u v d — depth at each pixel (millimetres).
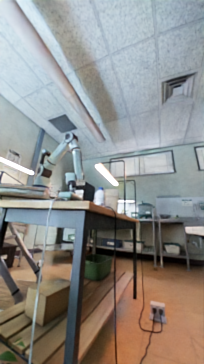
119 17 1362
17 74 2048
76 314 388
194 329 852
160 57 1714
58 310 638
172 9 1244
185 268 2374
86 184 3750
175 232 2996
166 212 3208
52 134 3544
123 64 1845
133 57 1748
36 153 3083
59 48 1692
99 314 678
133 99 2388
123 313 1044
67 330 381
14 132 2646
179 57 1685
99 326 588
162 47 1601
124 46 1634
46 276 1683
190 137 3250
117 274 1307
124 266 2380
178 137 3295
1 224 674
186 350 678
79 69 1949
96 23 1427
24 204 602
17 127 2715
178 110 2526
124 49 1664
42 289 652
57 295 647
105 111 2703
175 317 997
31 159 2994
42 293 614
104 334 808
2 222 677
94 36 1552
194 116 2621
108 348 700
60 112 2798
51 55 1491
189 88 2094
